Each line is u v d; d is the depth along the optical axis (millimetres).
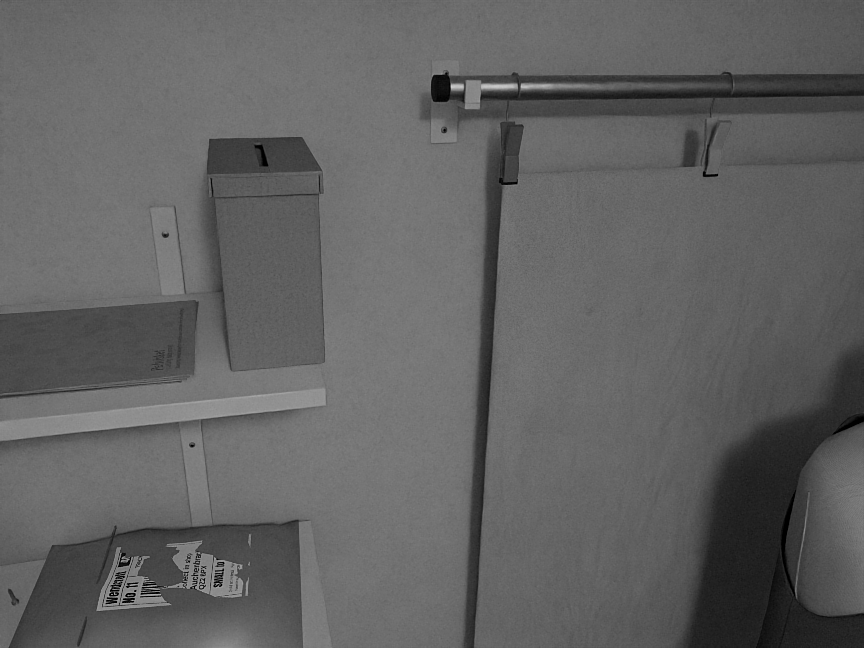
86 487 909
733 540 1120
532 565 1038
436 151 851
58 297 810
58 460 885
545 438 952
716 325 946
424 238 890
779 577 798
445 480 1045
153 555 843
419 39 797
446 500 1059
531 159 885
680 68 886
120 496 925
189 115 770
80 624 753
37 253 786
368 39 784
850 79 842
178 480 937
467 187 878
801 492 737
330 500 1008
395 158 842
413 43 797
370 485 1015
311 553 937
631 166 922
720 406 1004
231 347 647
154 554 844
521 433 938
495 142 865
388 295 908
